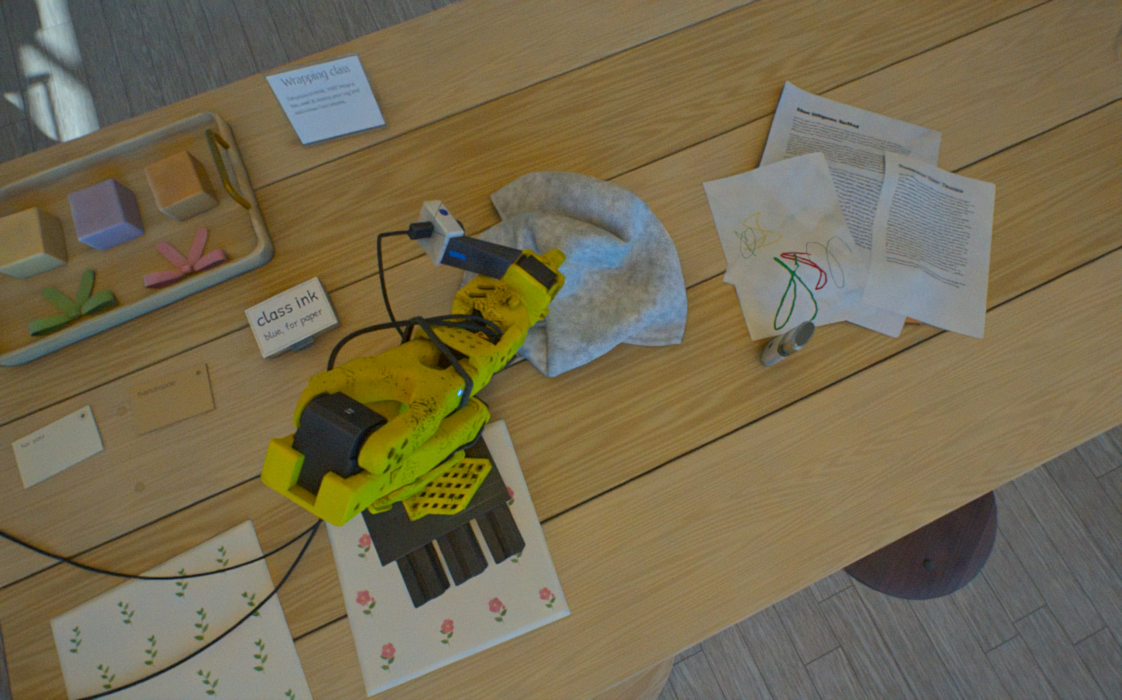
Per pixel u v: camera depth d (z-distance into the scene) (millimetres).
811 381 502
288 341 495
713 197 553
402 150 569
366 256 537
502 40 607
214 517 470
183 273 520
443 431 289
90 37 1523
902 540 736
